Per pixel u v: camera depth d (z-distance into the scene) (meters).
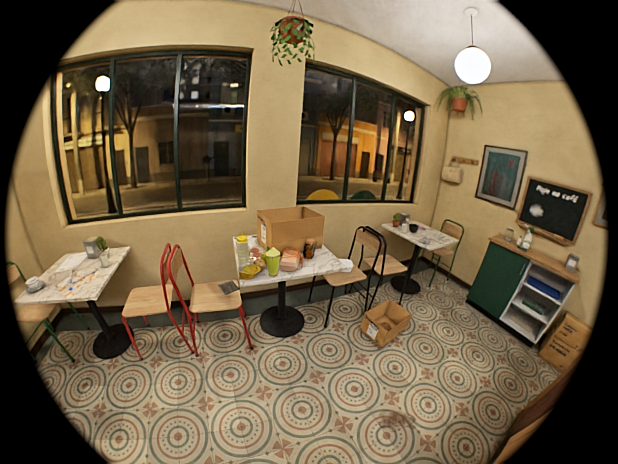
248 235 1.808
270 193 1.745
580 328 0.792
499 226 1.847
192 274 1.718
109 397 0.761
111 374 0.914
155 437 0.662
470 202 2.200
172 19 0.849
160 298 1.236
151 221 1.404
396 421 0.911
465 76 0.919
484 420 0.765
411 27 1.119
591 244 0.866
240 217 1.718
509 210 1.707
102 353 1.017
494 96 1.557
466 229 2.298
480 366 1.186
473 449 0.617
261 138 1.533
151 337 1.341
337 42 1.387
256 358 1.375
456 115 2.123
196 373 1.154
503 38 0.792
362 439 0.825
